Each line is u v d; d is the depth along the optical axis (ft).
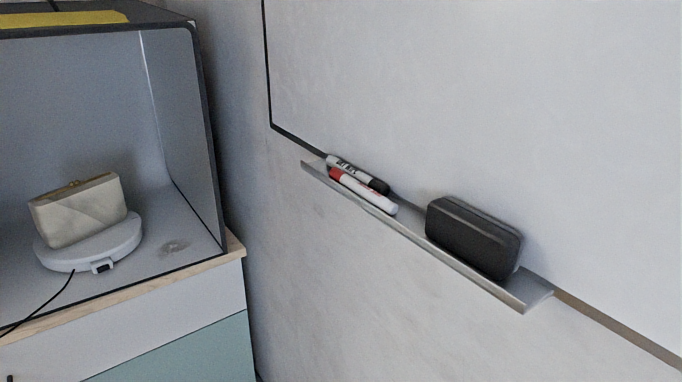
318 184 2.577
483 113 1.447
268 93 2.698
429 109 1.639
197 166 3.301
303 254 3.023
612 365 1.360
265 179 3.209
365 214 2.257
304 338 3.444
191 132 3.185
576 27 1.138
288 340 3.766
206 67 3.576
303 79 2.315
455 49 1.468
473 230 1.463
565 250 1.339
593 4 1.091
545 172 1.322
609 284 1.255
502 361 1.743
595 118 1.162
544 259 1.409
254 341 4.664
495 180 1.481
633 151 1.108
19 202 3.710
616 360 1.344
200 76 2.606
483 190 1.535
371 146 1.992
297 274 3.206
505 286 1.428
